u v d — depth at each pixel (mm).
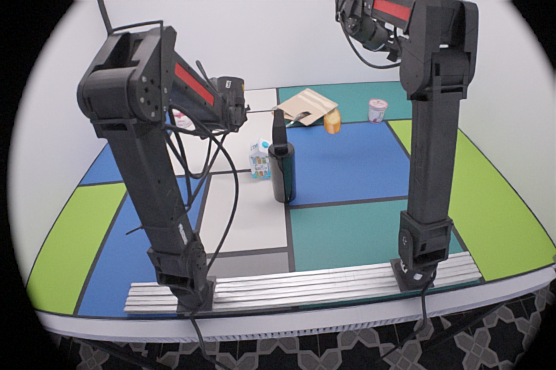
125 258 550
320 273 493
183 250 373
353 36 512
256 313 461
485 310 729
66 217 643
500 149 695
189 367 1128
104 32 874
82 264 537
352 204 641
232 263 537
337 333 1229
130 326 445
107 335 430
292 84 1159
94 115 245
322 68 1116
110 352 732
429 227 376
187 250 381
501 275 481
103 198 691
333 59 1090
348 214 619
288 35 1005
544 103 518
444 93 304
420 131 345
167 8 884
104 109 240
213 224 613
